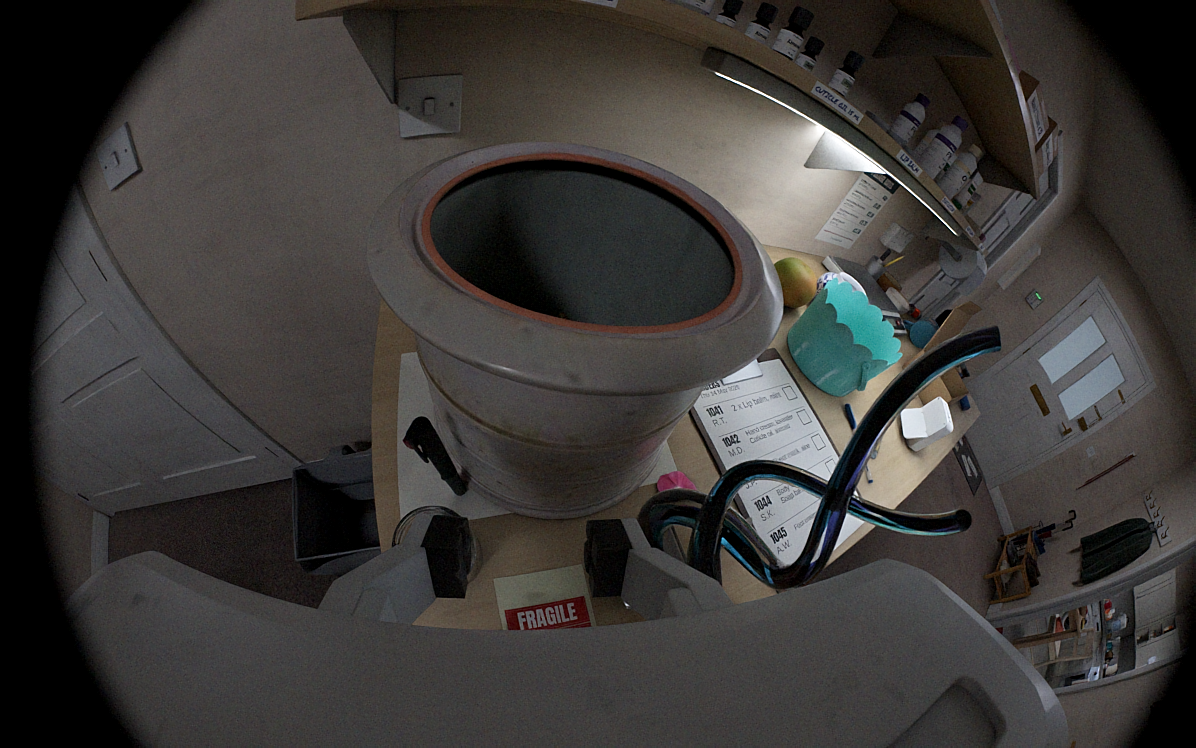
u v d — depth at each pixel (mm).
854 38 282
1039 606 1035
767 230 724
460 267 255
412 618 63
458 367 154
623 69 328
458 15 189
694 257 272
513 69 285
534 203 262
